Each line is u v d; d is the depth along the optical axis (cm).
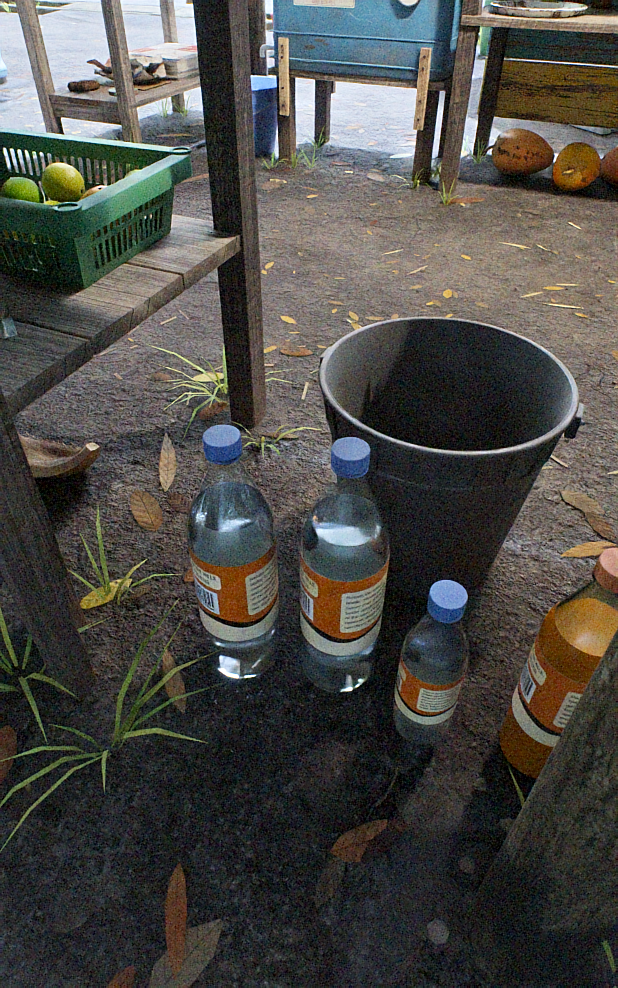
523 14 173.3
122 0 605.6
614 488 99.5
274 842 61.2
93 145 87.2
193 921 56.4
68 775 62.0
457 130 194.7
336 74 204.6
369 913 56.6
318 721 70.4
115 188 72.4
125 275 78.8
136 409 114.9
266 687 73.5
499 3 187.1
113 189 72.1
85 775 65.9
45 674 74.7
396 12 187.5
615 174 207.8
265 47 216.6
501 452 62.6
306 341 133.7
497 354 82.7
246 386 105.8
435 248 171.9
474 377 86.0
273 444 107.5
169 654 76.6
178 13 535.7
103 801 64.0
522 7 189.8
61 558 71.8
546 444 66.5
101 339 68.5
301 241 175.1
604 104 218.9
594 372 125.1
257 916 56.7
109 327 69.2
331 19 195.5
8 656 76.5
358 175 220.4
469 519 70.8
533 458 66.7
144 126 270.3
